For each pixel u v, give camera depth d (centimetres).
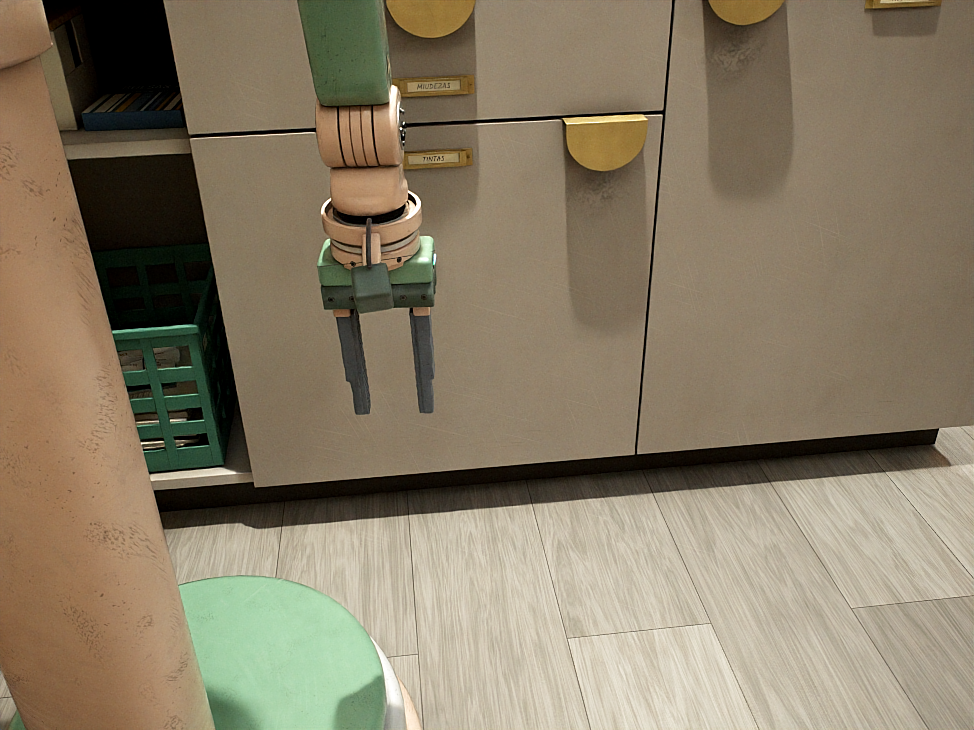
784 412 132.3
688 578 122.1
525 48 101.5
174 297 162.6
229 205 106.6
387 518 134.2
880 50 106.5
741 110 108.2
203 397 123.4
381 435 125.9
